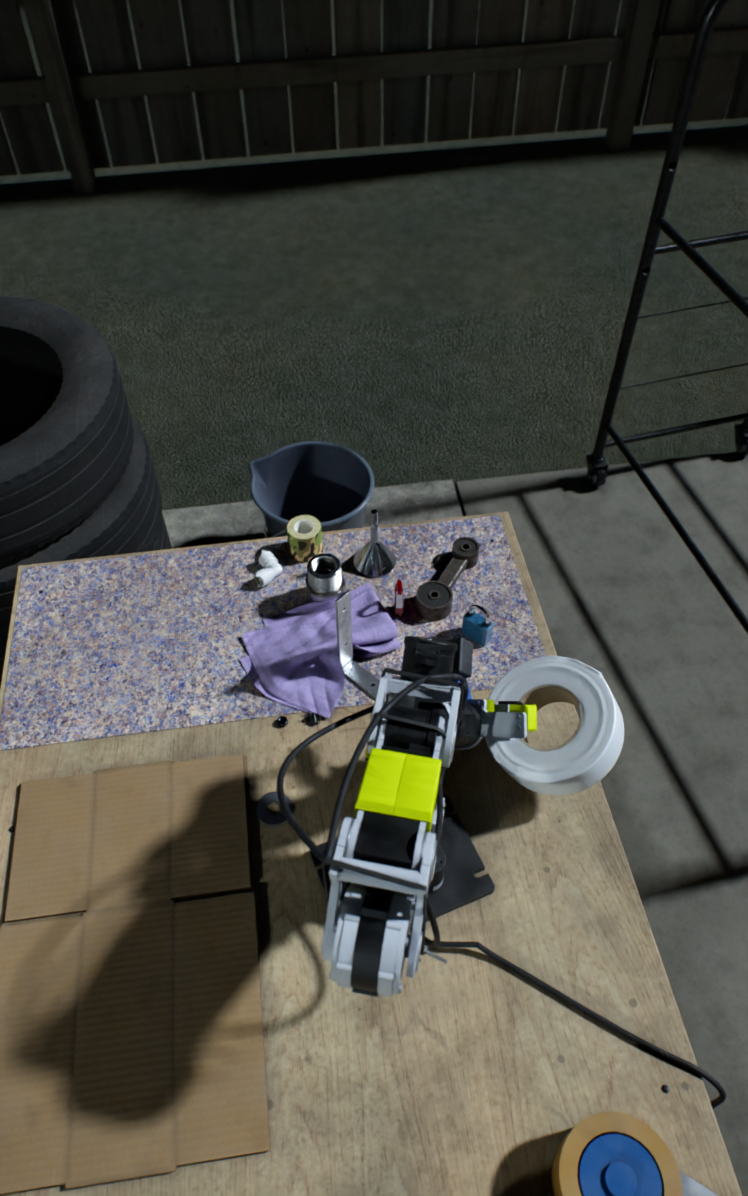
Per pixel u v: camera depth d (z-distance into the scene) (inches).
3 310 70.20
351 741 44.64
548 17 144.96
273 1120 34.08
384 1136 33.68
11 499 59.15
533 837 41.23
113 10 135.64
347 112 151.91
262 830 41.67
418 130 155.78
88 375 64.40
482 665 47.42
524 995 36.82
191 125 150.01
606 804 42.22
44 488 60.38
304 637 48.33
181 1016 36.25
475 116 155.31
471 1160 33.15
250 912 38.92
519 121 157.00
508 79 151.37
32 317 69.56
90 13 135.53
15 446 59.60
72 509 63.33
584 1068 35.05
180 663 47.82
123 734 45.06
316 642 47.21
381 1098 34.50
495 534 53.53
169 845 40.97
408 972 28.38
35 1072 35.02
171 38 139.69
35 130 147.35
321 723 45.34
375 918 28.17
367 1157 33.26
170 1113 34.04
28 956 37.87
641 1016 36.23
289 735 44.92
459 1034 35.91
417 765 31.58
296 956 37.97
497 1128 33.79
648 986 36.97
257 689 46.67
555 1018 36.24
